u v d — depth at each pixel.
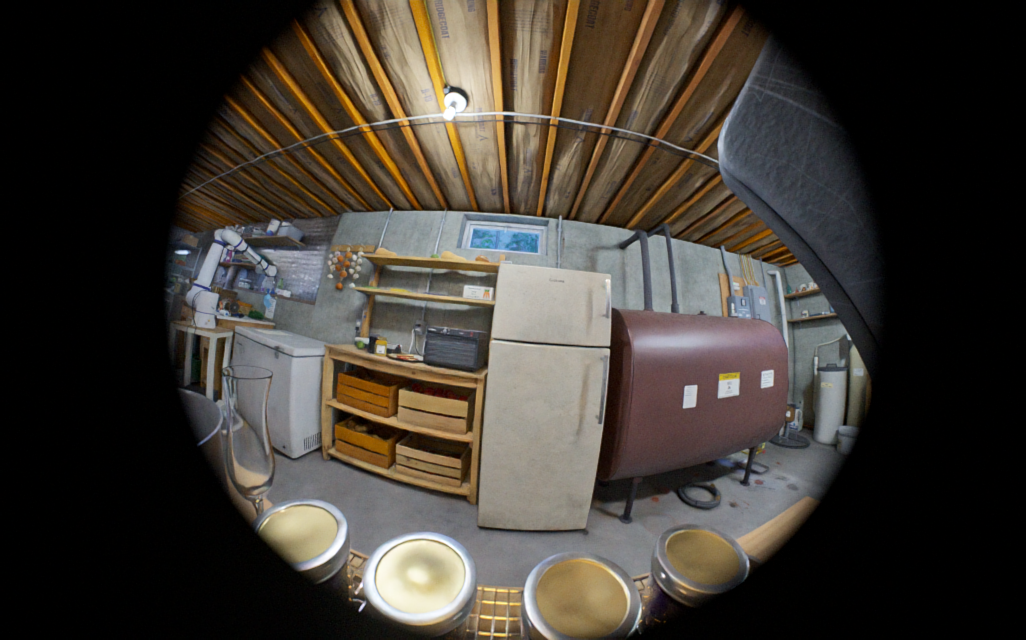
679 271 1.814
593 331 1.018
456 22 0.472
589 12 0.434
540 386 0.954
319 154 1.086
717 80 0.518
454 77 0.737
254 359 0.898
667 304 1.736
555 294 1.053
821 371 1.097
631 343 0.965
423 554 0.080
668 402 0.884
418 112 0.896
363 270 1.709
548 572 0.078
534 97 0.835
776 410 0.858
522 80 0.754
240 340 0.914
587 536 0.743
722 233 1.667
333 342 1.550
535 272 1.074
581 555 0.090
